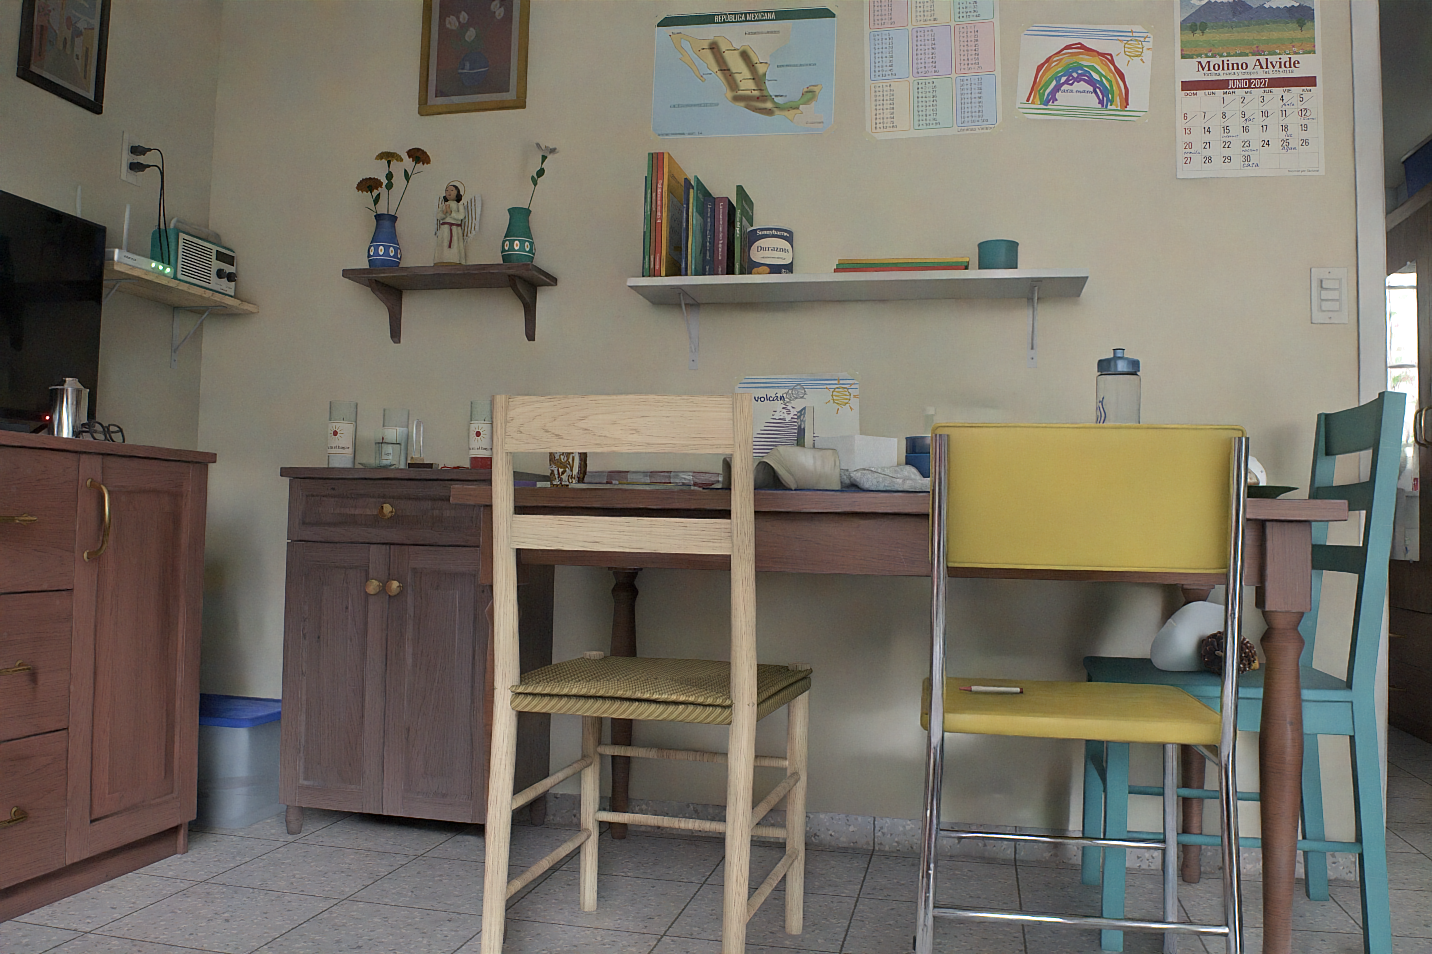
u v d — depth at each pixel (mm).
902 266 2362
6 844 1849
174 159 2828
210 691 2894
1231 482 1433
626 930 1970
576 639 2690
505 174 2790
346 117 2893
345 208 2880
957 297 2523
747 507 1599
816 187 2622
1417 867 2392
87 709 2032
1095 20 2505
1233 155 2424
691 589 2637
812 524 1804
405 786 2416
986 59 2552
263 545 2882
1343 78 2387
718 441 1603
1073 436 1486
